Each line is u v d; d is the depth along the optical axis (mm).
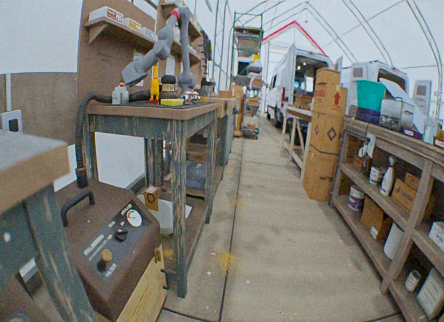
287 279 1088
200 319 830
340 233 1515
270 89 10388
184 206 814
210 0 4323
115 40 927
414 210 705
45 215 163
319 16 10703
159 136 735
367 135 1340
